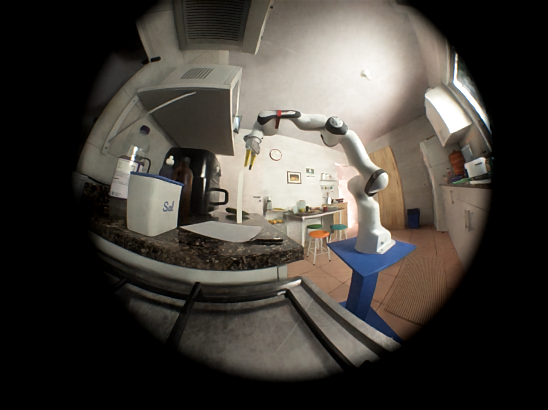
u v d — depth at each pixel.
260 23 0.171
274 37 0.578
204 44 0.199
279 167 2.269
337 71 0.921
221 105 0.285
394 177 1.549
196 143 0.488
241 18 0.138
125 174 0.081
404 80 0.617
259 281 0.112
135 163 0.107
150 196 0.095
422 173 1.109
